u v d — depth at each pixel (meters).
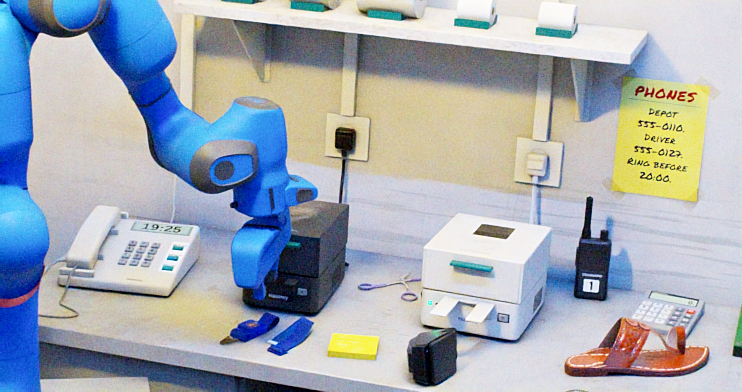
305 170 3.097
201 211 3.187
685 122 2.855
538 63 2.906
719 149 2.852
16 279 2.238
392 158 3.038
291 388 2.897
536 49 2.692
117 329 2.672
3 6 2.200
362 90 3.019
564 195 2.959
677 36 2.820
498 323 2.691
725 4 2.781
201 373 2.645
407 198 3.051
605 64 2.871
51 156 3.253
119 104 3.176
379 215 3.077
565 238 2.981
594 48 2.667
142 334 2.657
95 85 3.180
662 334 2.774
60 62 3.189
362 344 2.637
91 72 3.175
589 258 2.888
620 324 2.656
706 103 2.836
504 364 2.616
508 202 2.994
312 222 2.789
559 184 2.950
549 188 2.964
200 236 3.132
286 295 2.762
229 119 2.473
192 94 3.108
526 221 2.994
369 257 3.068
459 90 2.963
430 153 3.013
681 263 2.929
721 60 2.809
